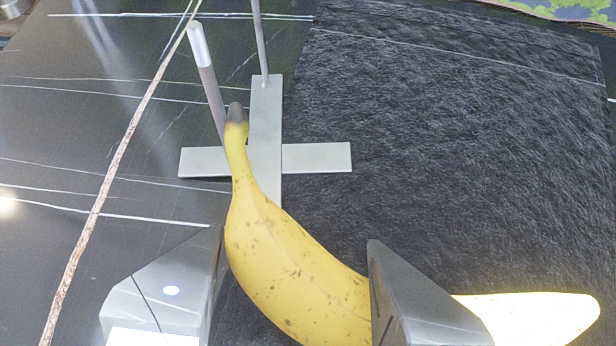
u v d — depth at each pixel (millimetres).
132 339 109
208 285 130
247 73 459
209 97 193
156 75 463
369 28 481
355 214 374
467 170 391
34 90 461
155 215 383
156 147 418
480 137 408
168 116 435
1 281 355
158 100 446
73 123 436
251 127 416
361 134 413
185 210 385
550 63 453
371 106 428
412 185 386
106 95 452
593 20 489
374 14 492
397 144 406
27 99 455
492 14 497
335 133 414
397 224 368
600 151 397
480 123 416
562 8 476
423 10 494
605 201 371
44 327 335
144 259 364
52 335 332
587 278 338
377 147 405
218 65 466
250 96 444
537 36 473
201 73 180
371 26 482
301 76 449
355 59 459
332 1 505
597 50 463
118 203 390
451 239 360
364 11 495
